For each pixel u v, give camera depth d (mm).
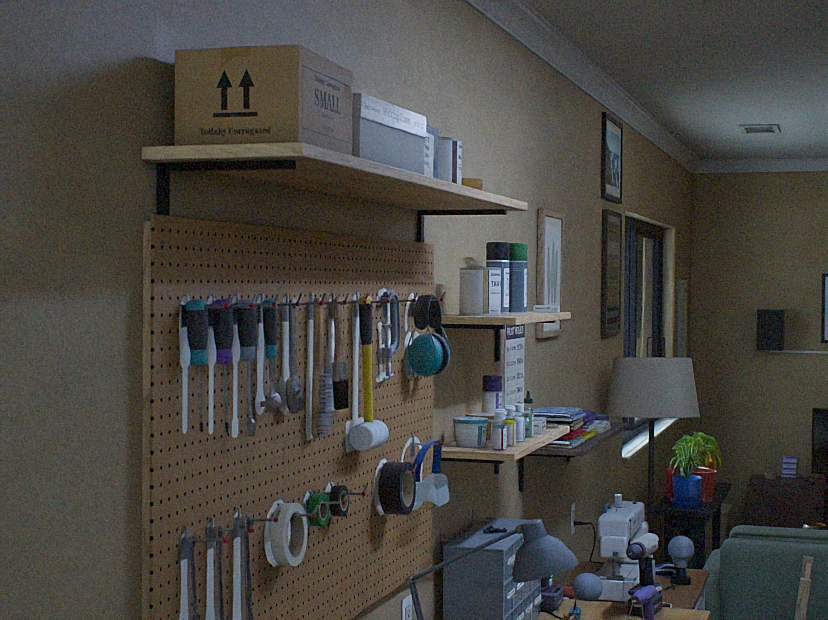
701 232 9094
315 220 2626
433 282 3307
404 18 3137
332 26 2698
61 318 1776
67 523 1797
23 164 1689
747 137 7679
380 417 2940
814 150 8380
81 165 1818
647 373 5570
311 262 2546
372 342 2883
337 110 2112
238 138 1976
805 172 8875
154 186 2011
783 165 8896
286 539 2358
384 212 3020
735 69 5276
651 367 5571
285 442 2439
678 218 8400
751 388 9008
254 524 2315
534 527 2649
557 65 4759
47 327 1745
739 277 9020
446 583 3420
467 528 3733
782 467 8787
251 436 2298
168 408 2013
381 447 2950
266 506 2362
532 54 4423
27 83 1695
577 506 5296
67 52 1781
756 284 8986
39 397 1730
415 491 2992
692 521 6686
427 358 3078
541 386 4628
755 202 8979
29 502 1712
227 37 2241
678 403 5557
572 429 4238
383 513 2968
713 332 9080
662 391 5549
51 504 1760
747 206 8995
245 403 2273
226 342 2125
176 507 2041
